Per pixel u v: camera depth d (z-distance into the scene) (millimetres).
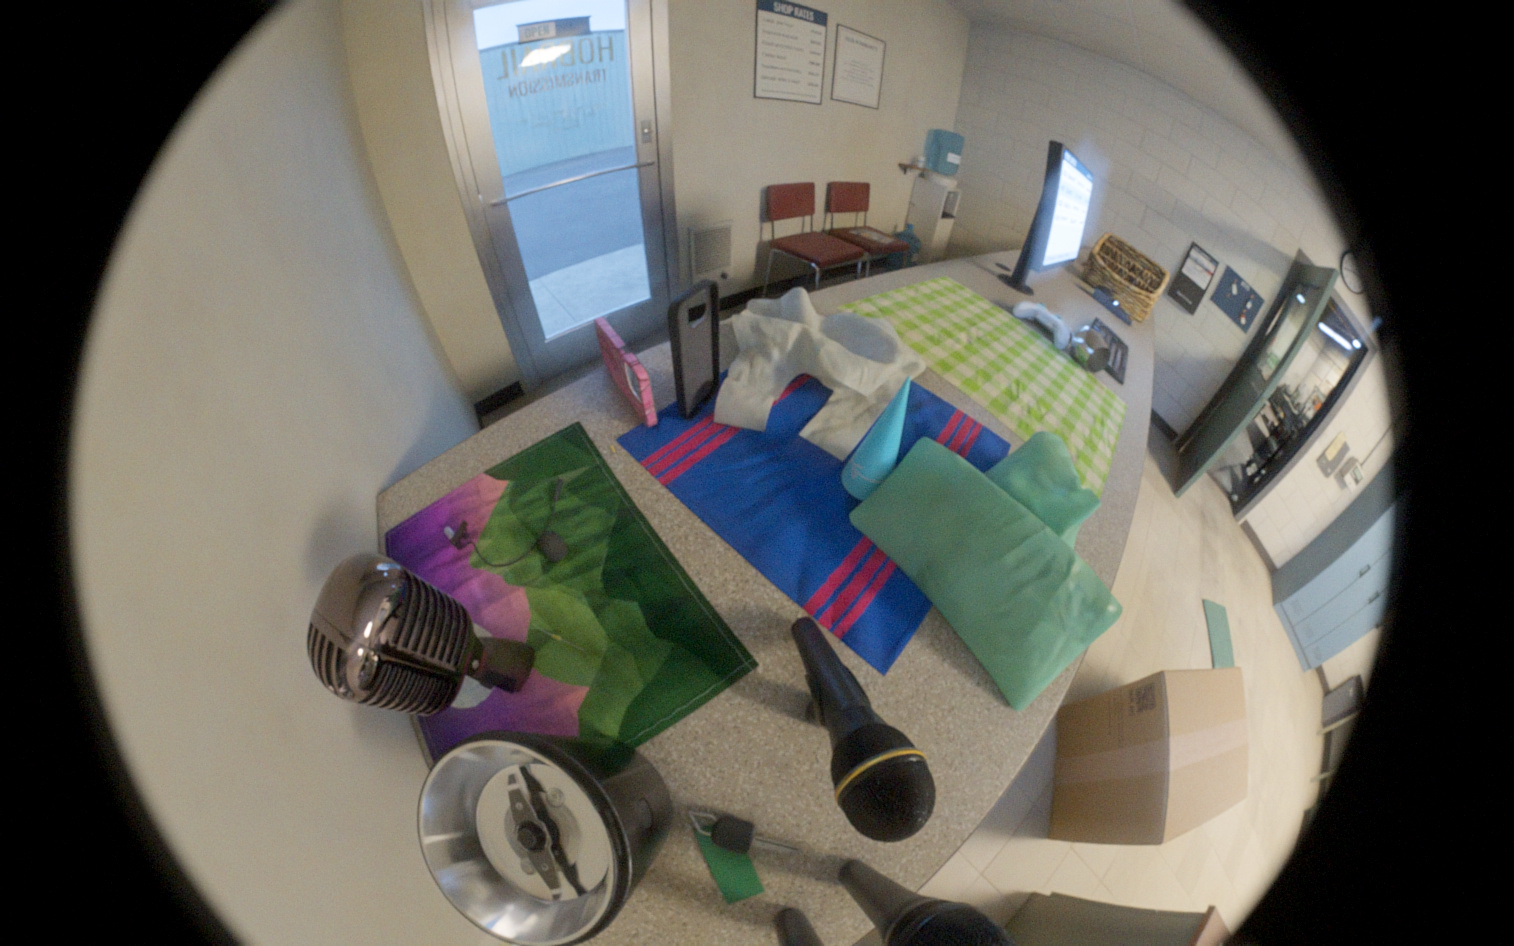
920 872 187
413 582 151
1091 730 769
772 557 353
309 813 82
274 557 162
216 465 113
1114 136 1101
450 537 349
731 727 268
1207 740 397
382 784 159
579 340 1938
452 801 124
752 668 295
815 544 361
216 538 102
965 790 224
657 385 495
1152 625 1108
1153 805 389
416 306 1088
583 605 323
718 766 249
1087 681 1027
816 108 1587
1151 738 515
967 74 1658
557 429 450
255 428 169
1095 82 897
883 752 154
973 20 1188
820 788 238
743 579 342
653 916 174
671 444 433
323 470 278
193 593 69
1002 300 743
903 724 263
